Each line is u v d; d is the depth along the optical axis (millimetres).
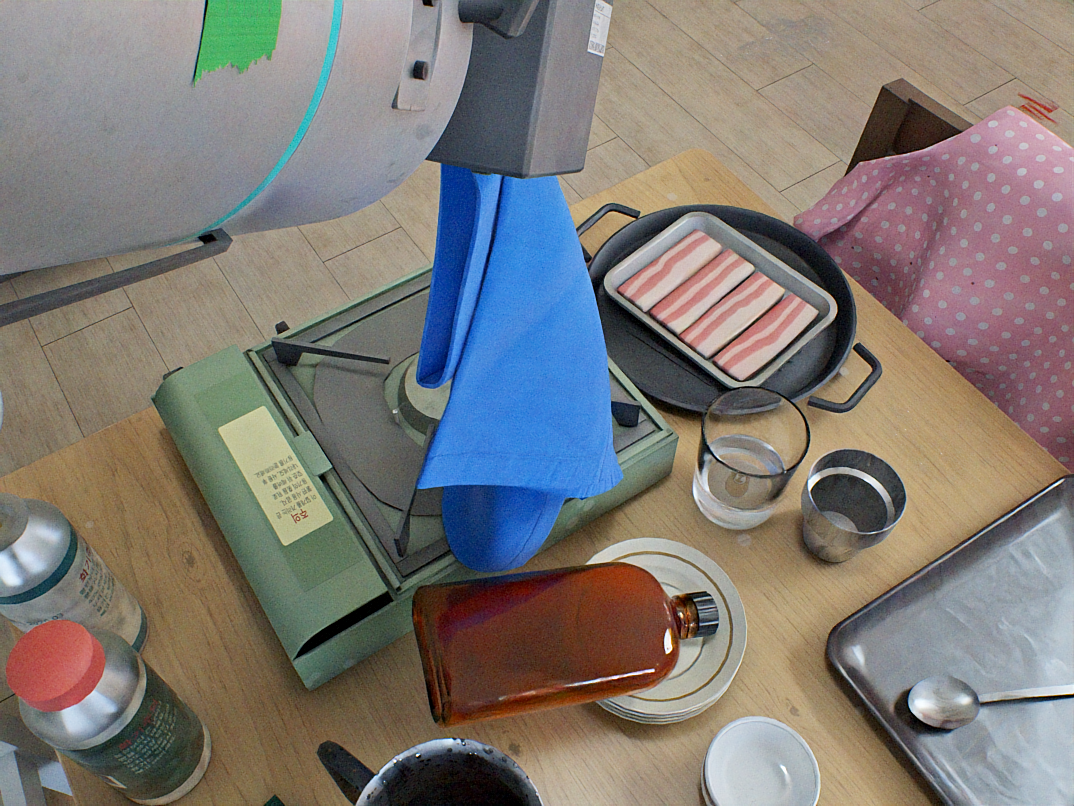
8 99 101
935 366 892
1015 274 869
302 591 674
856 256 1012
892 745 700
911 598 750
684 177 1035
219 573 777
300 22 147
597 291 935
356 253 1968
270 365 802
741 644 693
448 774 563
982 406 867
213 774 690
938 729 699
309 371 803
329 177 191
